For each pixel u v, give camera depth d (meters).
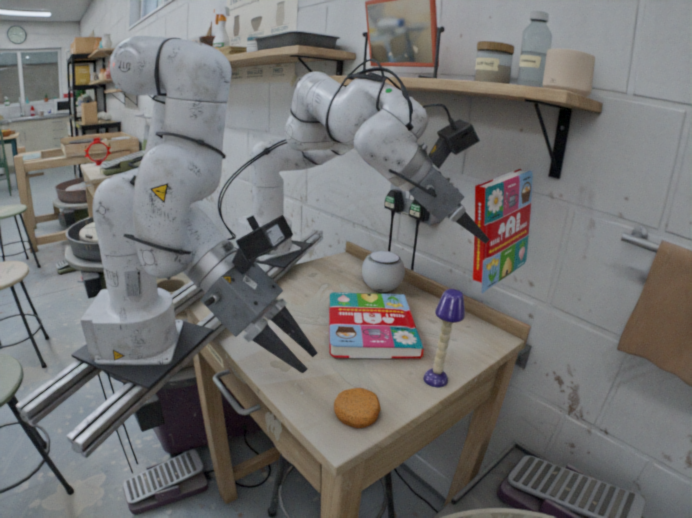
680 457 0.647
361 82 0.652
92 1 4.621
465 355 0.748
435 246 1.048
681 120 0.562
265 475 1.280
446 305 0.606
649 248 0.599
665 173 0.605
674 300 0.572
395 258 0.943
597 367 0.772
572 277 0.785
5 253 2.730
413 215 0.986
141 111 3.009
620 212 0.684
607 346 0.748
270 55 1.087
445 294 0.610
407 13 0.810
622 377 0.733
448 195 0.645
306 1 1.221
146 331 0.586
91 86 4.028
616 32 0.604
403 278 1.040
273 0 1.352
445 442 1.165
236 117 1.736
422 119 0.607
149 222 0.466
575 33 0.662
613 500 0.626
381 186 1.151
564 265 0.793
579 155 0.721
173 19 2.163
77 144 2.782
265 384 0.638
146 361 0.595
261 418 0.699
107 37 3.343
